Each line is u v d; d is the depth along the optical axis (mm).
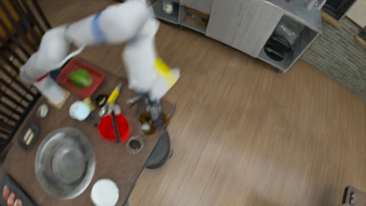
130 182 782
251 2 1478
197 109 1777
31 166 723
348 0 1373
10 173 674
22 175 689
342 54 1869
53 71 1119
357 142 1808
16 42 1091
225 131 1706
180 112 1743
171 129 1659
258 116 1816
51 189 695
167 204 1361
